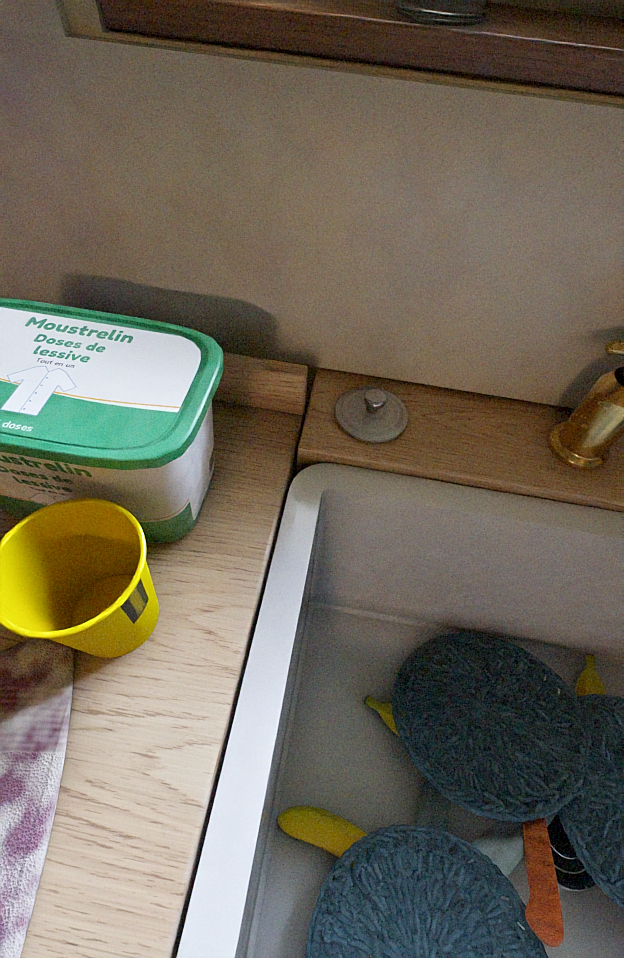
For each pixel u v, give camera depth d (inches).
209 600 12.73
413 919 15.46
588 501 15.23
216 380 11.04
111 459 9.38
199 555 13.49
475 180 11.72
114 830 9.75
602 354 15.15
